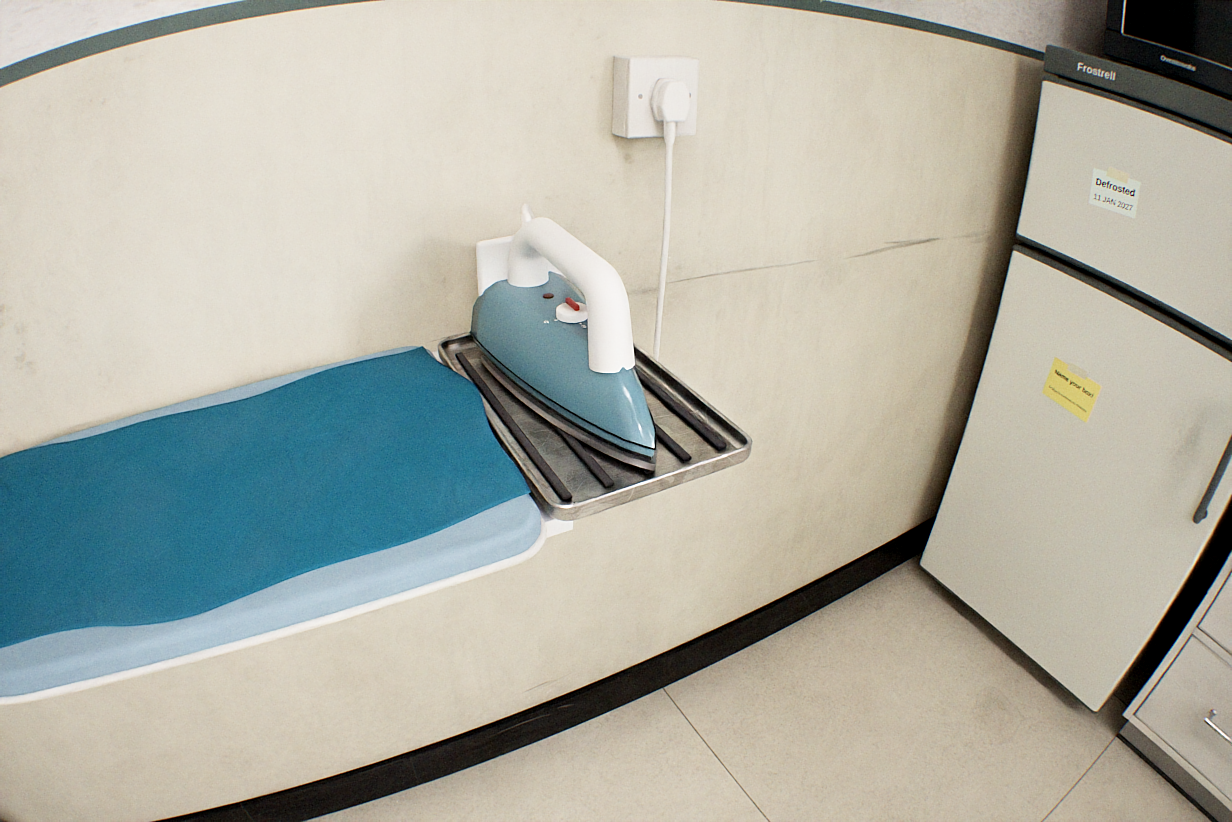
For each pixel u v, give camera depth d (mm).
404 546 433
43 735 643
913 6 840
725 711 1240
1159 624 1008
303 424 546
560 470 530
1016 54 998
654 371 660
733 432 571
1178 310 850
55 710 644
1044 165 1004
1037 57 1031
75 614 340
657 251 828
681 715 1232
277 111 539
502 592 962
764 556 1261
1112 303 958
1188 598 1343
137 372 569
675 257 846
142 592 369
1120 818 936
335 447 521
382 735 978
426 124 619
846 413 1184
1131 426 971
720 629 1293
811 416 1134
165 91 472
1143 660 1265
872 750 1152
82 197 468
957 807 1027
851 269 1020
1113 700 1184
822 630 1415
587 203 751
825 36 796
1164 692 955
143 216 511
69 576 368
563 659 1105
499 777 1098
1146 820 916
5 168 408
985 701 1228
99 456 487
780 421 1097
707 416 598
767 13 740
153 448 503
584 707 1185
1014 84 1029
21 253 451
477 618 961
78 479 458
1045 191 1018
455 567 435
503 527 455
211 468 487
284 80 528
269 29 497
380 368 630
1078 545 1106
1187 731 904
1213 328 799
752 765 1136
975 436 1286
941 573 1437
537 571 977
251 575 396
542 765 1126
